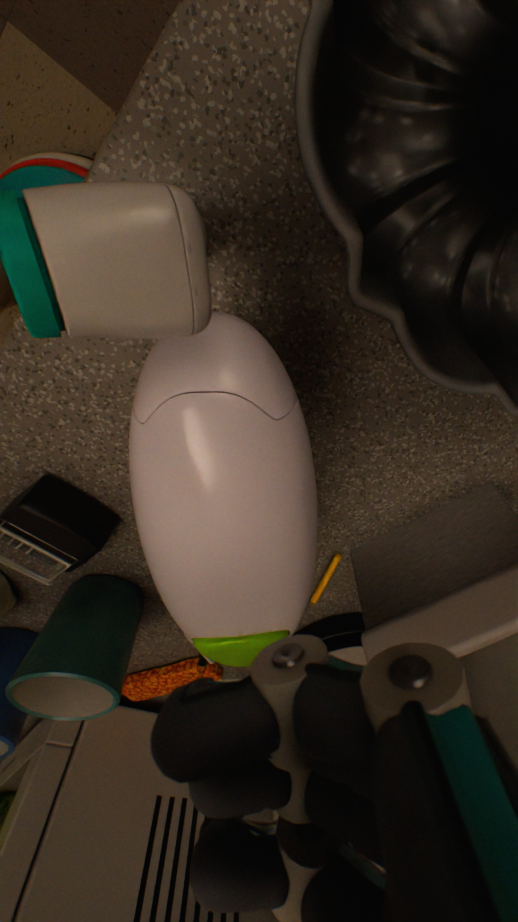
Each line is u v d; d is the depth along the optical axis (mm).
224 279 220
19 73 776
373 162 192
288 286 226
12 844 302
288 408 151
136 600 338
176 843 376
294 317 237
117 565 330
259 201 201
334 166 176
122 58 788
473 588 265
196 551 147
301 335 243
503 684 454
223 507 141
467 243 217
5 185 760
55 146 851
